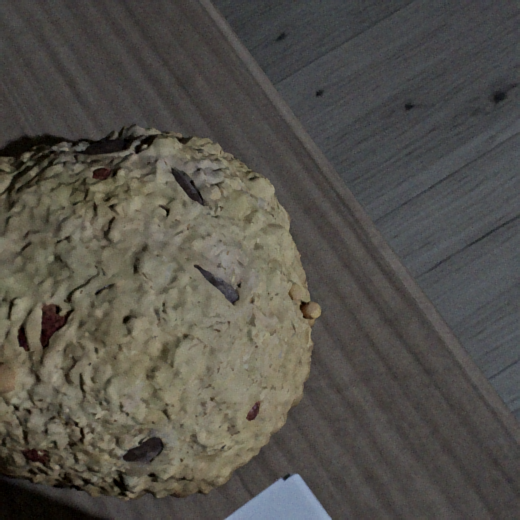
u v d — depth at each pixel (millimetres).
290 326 219
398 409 226
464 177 1282
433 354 230
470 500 218
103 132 261
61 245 218
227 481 226
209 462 215
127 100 263
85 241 218
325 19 1388
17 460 217
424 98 1327
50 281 217
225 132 256
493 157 1286
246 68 262
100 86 266
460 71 1334
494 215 1259
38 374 211
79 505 229
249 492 225
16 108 267
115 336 210
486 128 1301
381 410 227
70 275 216
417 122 1317
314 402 230
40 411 212
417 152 1302
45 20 275
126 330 210
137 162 227
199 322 212
